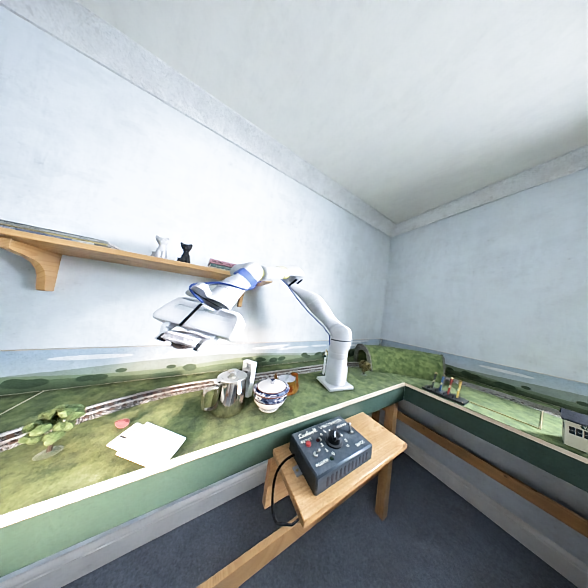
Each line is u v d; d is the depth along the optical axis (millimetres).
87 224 549
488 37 471
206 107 686
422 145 776
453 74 547
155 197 640
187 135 690
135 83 596
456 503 885
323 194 1081
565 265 757
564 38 461
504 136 709
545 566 678
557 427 551
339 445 410
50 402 446
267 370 811
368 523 764
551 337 761
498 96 589
